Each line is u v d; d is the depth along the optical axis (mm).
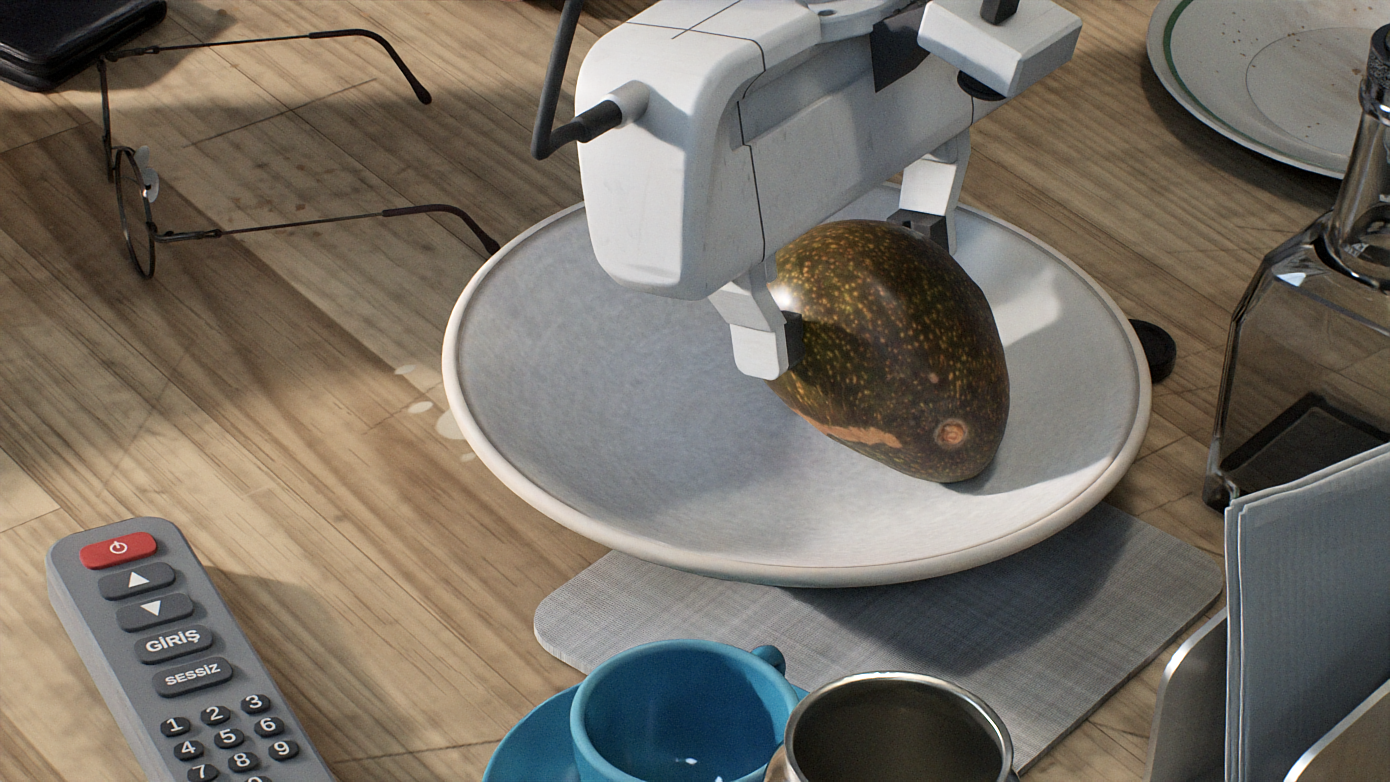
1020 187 1273
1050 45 1001
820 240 1078
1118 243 1245
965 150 1117
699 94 976
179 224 1229
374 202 1246
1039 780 1004
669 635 1045
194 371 1155
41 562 1068
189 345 1168
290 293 1196
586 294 1145
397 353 1169
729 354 1149
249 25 1349
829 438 1115
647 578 1068
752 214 1015
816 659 1039
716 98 979
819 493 1090
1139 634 1055
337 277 1205
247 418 1134
